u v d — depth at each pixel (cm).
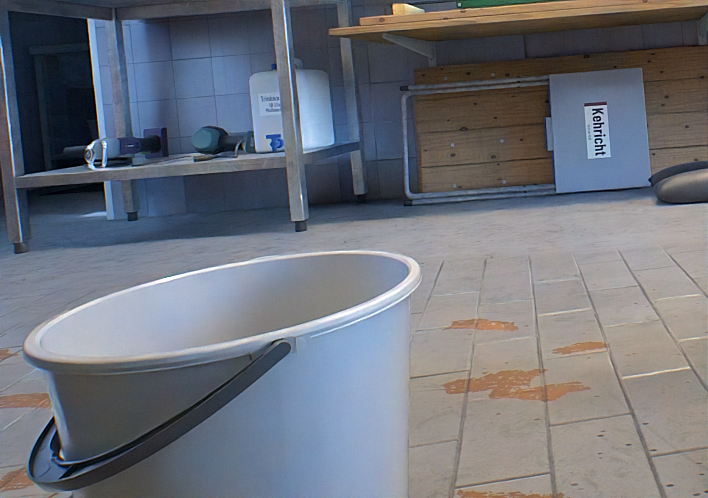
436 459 76.6
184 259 192.0
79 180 219.7
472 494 69.4
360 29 217.5
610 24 261.6
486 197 251.8
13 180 219.8
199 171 219.2
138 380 45.5
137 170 219.4
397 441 57.4
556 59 268.9
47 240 241.7
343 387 51.5
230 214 267.8
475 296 136.0
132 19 269.6
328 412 50.6
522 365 100.6
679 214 199.3
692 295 126.2
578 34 274.7
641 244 167.3
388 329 55.6
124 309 62.0
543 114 266.5
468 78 268.8
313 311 71.1
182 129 277.5
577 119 253.2
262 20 276.0
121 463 43.5
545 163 257.9
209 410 44.2
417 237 196.5
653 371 95.0
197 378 46.0
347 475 52.1
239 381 44.9
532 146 258.8
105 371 44.6
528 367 99.7
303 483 49.6
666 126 258.5
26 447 87.3
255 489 47.9
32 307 154.4
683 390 88.5
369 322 53.4
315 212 256.1
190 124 277.4
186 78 277.0
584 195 245.8
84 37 492.1
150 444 43.4
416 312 129.0
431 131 266.8
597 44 274.7
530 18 216.8
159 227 250.4
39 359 46.4
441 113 267.5
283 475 48.7
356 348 52.3
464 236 192.8
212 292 68.2
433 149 259.5
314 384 49.7
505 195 251.8
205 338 67.3
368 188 277.2
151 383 45.6
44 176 219.8
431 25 217.3
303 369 49.1
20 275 188.4
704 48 268.0
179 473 46.4
